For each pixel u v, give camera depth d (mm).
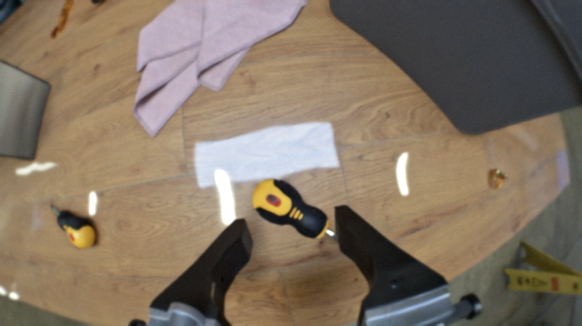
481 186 188
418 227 180
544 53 57
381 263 86
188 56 186
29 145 156
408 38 154
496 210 186
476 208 185
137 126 180
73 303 152
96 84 183
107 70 185
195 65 187
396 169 185
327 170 182
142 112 178
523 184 193
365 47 197
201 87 186
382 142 187
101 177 173
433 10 110
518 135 201
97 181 172
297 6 192
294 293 170
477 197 186
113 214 170
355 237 109
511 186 191
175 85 184
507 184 191
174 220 173
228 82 187
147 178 175
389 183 183
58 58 185
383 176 184
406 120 190
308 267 173
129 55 188
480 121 153
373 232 106
